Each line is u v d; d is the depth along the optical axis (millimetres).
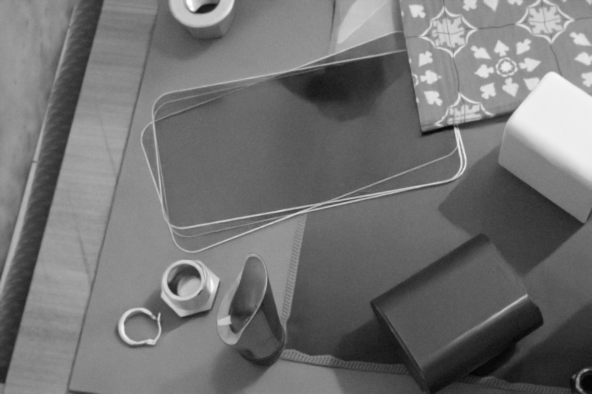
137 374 441
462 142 466
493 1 479
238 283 385
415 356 402
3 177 1327
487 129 467
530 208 454
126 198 467
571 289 442
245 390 437
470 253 415
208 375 440
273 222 458
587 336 435
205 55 488
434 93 466
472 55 473
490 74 469
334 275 450
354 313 444
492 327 405
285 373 438
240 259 455
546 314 439
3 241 1351
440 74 469
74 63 602
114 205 467
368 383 435
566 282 443
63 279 461
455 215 455
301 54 485
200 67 486
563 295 441
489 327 405
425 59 472
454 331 405
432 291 410
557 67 467
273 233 458
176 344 445
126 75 492
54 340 453
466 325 405
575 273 444
